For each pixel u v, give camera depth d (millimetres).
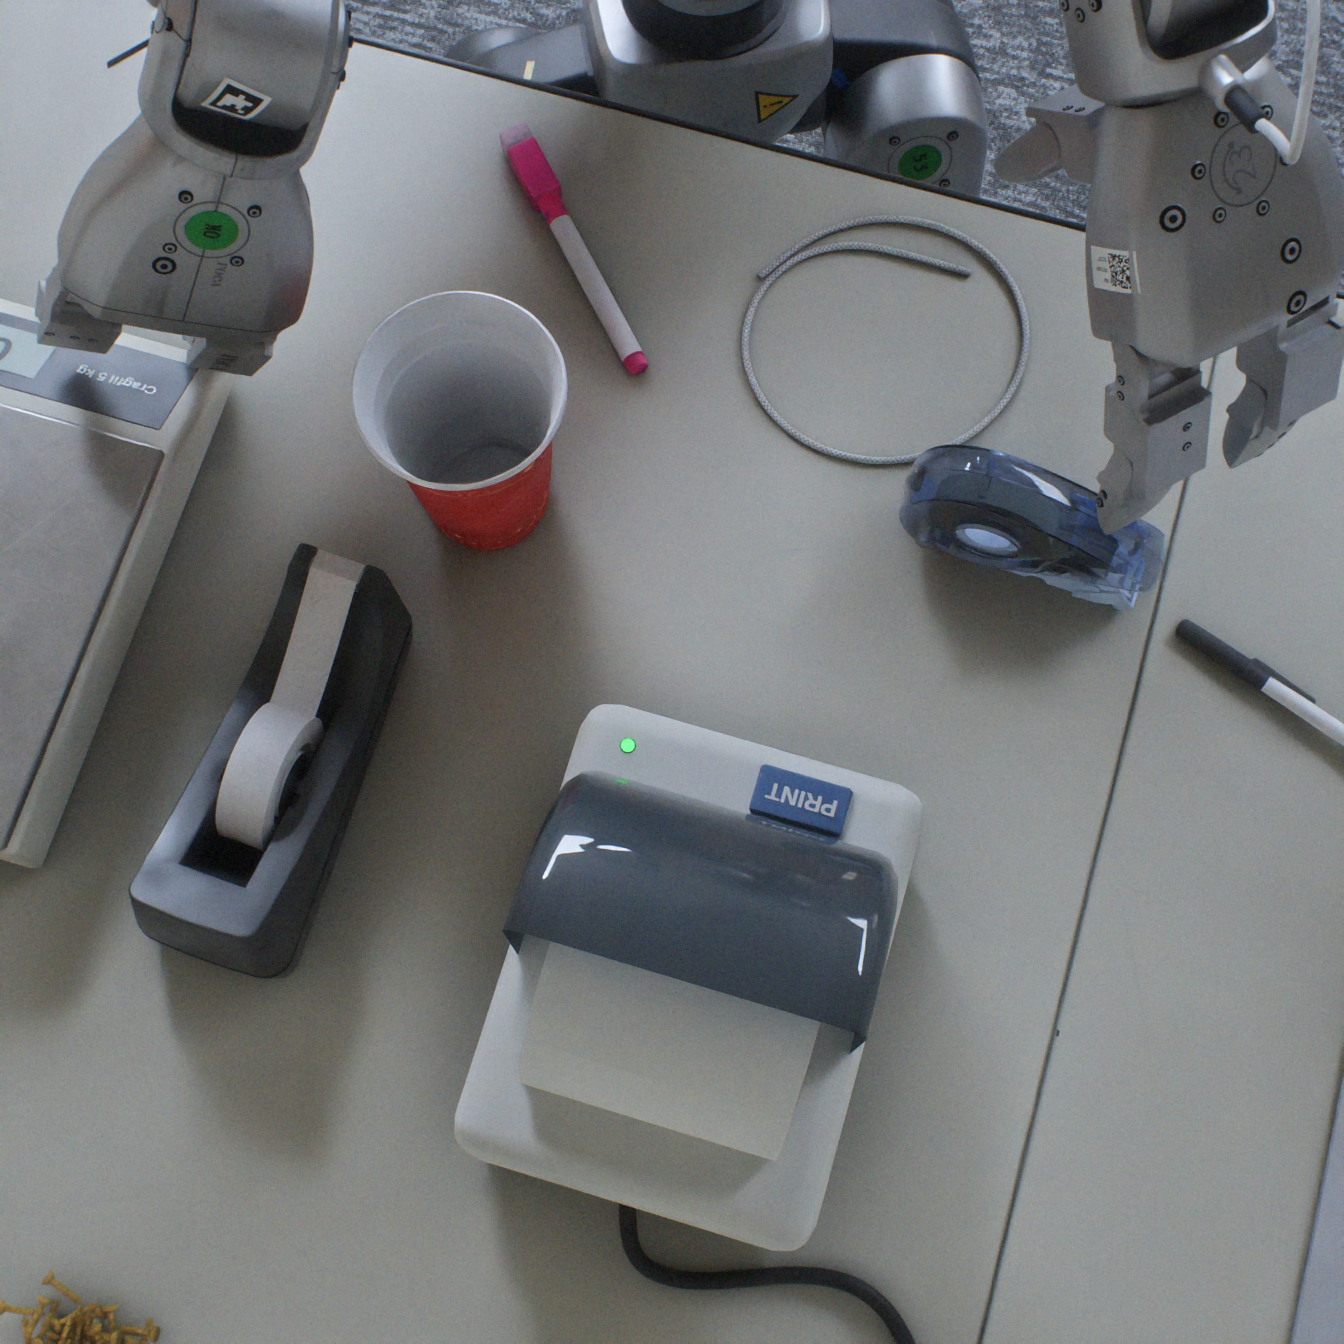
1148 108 558
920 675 763
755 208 822
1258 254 579
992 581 774
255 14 570
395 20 1890
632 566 776
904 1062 720
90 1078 719
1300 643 766
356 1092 717
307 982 729
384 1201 706
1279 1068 719
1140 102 557
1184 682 762
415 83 840
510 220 821
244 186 624
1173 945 732
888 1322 686
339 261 815
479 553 778
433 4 1895
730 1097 594
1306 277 590
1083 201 1832
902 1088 717
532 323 689
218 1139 712
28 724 704
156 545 757
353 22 1890
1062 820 746
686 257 815
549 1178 634
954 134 1071
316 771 710
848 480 786
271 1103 716
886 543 779
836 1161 710
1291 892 738
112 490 730
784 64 1005
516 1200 706
